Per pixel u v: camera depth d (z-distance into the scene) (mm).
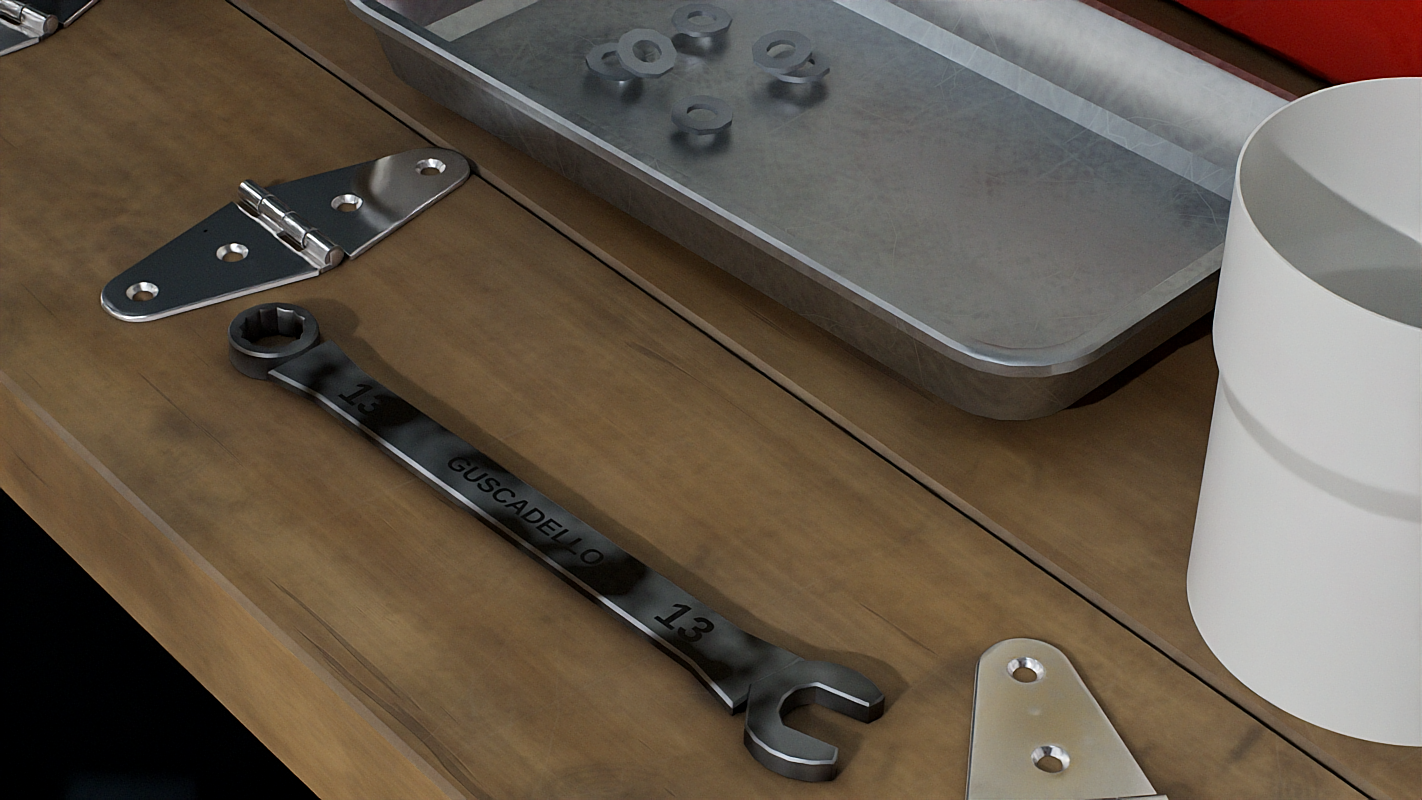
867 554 607
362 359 658
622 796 549
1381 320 507
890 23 767
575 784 551
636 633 583
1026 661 580
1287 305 523
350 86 756
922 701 572
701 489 623
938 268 678
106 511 630
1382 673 554
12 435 658
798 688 566
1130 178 711
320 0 789
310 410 642
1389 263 598
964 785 553
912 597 597
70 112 740
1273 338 530
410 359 658
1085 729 564
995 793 549
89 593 1328
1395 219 594
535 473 626
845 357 663
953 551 609
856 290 624
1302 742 566
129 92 748
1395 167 586
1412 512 529
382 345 662
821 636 587
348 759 580
